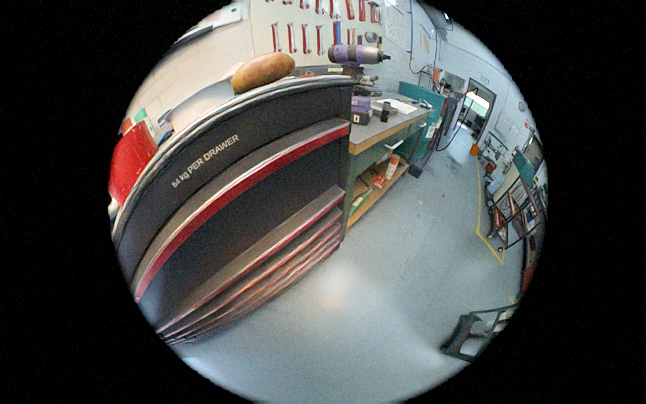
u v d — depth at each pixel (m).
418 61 1.057
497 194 0.939
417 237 1.028
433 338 0.421
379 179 1.095
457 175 1.510
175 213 0.090
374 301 0.755
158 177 0.057
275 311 0.716
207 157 0.097
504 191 0.760
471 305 0.471
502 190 0.818
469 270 0.713
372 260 0.952
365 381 0.268
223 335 0.470
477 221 1.013
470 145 2.328
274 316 0.689
